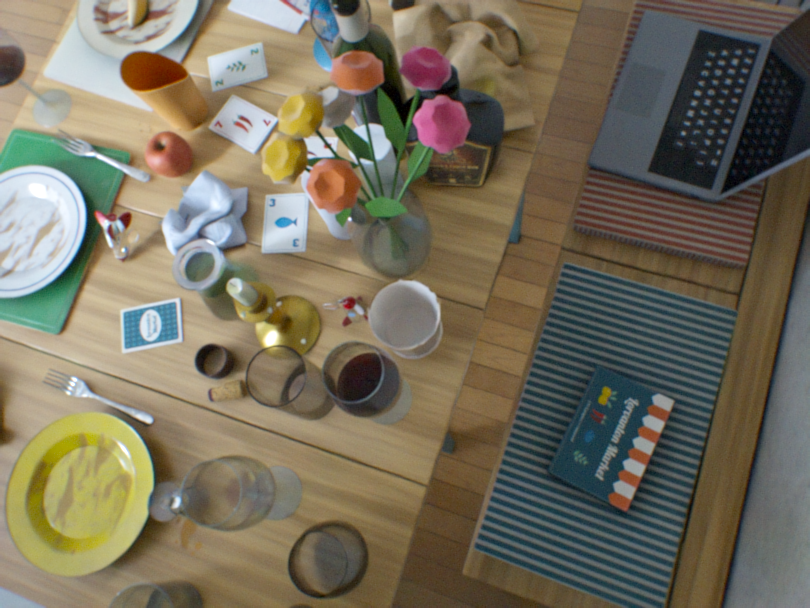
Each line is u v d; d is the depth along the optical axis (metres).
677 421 1.071
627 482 1.030
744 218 1.143
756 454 1.092
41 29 2.095
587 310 1.138
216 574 0.847
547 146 1.756
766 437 1.069
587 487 1.036
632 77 1.223
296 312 0.908
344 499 0.849
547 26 0.990
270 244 0.955
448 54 0.982
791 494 0.911
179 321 0.943
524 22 0.942
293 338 0.899
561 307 1.145
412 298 0.875
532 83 0.969
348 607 0.815
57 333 0.960
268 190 0.981
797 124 0.988
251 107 1.016
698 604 1.029
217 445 0.890
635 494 1.050
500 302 1.662
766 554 0.936
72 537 0.869
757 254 1.158
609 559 1.031
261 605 0.829
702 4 1.261
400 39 0.977
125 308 0.962
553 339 1.132
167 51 1.065
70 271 0.984
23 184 1.015
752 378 1.106
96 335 0.957
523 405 1.110
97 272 0.984
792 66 1.078
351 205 0.580
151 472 0.864
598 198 1.188
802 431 0.936
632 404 1.059
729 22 1.244
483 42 0.940
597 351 1.117
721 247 1.135
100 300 0.971
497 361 1.624
